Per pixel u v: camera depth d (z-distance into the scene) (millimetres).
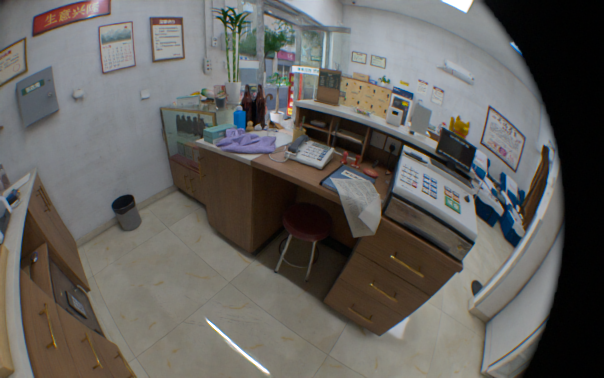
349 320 1056
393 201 550
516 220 965
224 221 1433
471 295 900
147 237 1650
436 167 532
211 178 1278
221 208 1373
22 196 611
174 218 1839
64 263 893
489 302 600
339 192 695
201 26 1364
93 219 1571
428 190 489
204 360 921
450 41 1268
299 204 1221
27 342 213
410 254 575
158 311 1143
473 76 1268
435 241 465
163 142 1813
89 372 396
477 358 436
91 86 1038
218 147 1063
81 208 1433
